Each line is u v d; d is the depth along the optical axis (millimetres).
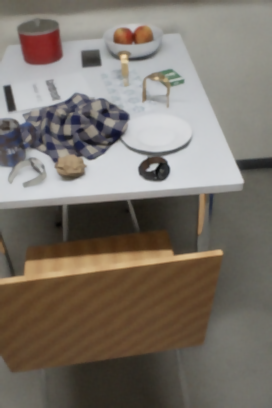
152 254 1186
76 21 1717
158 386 1377
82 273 661
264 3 1719
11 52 1676
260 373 1394
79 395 1366
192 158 1070
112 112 1216
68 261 1179
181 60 1539
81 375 1417
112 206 2062
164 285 720
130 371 1420
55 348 833
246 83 1936
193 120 1212
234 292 1644
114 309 755
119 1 1679
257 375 1389
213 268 702
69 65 1552
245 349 1461
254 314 1565
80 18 1711
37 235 1934
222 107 2005
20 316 728
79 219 2002
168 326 832
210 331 1520
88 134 1112
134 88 1380
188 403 1145
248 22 1763
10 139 1030
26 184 1003
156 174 987
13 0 1653
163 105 1288
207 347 1473
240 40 1809
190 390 1362
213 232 1896
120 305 748
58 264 1173
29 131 1175
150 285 713
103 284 691
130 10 1703
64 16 1702
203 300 776
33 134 1100
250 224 1924
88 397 1360
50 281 664
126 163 1067
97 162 1077
